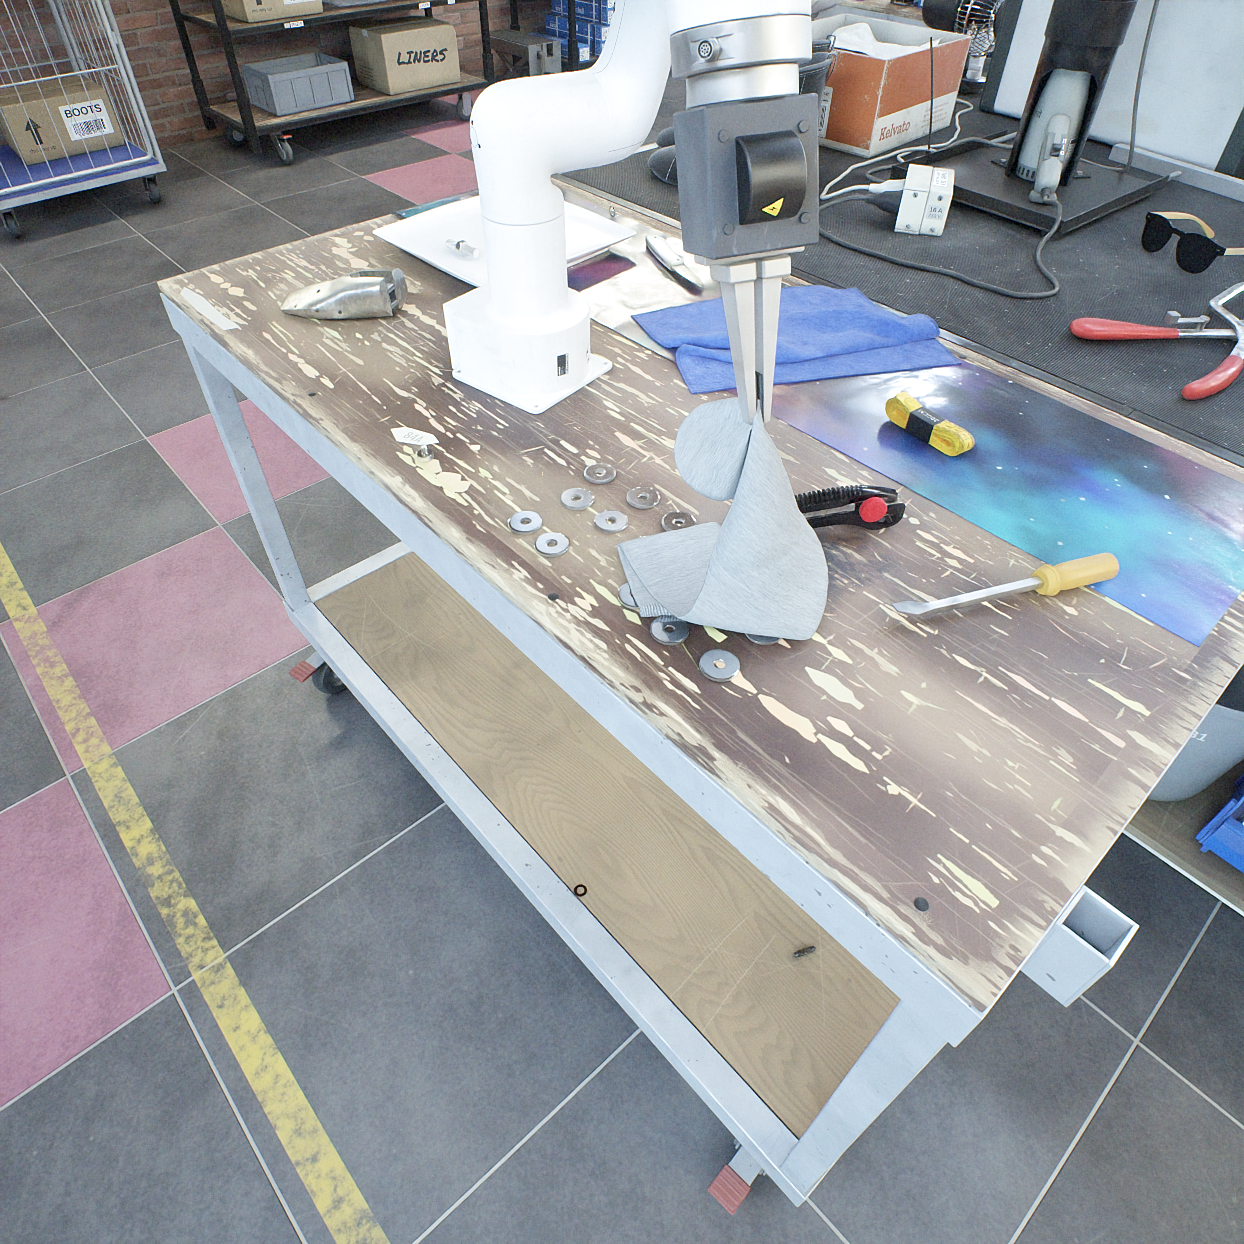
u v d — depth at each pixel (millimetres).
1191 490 767
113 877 1318
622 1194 1026
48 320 2694
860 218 1273
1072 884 490
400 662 1399
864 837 511
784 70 431
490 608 713
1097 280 1125
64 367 2472
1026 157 1345
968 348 981
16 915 1270
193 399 2343
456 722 1311
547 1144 1065
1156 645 628
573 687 659
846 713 580
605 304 1026
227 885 1312
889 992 1022
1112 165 1489
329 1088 1108
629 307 1020
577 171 1415
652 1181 1037
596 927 1078
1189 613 651
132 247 3121
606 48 722
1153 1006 1190
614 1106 1097
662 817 1195
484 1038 1156
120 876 1320
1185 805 1224
